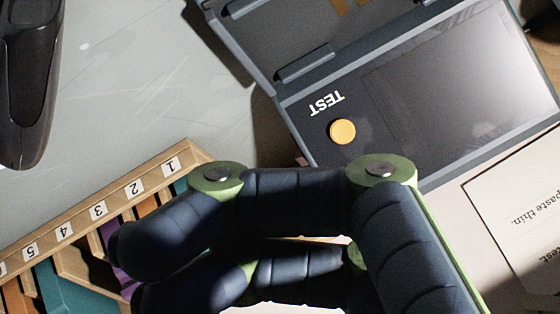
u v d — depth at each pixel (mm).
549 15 695
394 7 592
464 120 609
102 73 568
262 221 204
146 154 659
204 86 619
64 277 674
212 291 201
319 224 204
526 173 697
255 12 546
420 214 187
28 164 471
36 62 431
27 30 422
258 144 704
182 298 196
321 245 211
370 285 199
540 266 666
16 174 619
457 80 604
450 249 178
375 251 183
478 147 613
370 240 187
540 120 608
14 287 686
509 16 595
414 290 166
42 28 423
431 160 616
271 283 208
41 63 433
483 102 606
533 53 600
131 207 675
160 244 191
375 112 611
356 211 197
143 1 529
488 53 600
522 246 677
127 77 580
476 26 596
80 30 529
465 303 159
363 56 604
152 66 581
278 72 600
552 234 671
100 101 590
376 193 196
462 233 703
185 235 196
